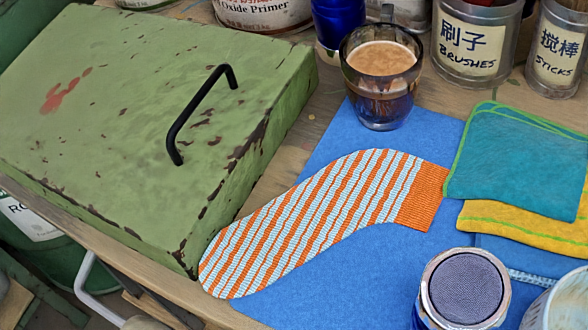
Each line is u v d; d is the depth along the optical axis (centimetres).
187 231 41.4
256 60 52.5
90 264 50.9
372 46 49.0
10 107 55.5
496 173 42.9
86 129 50.6
